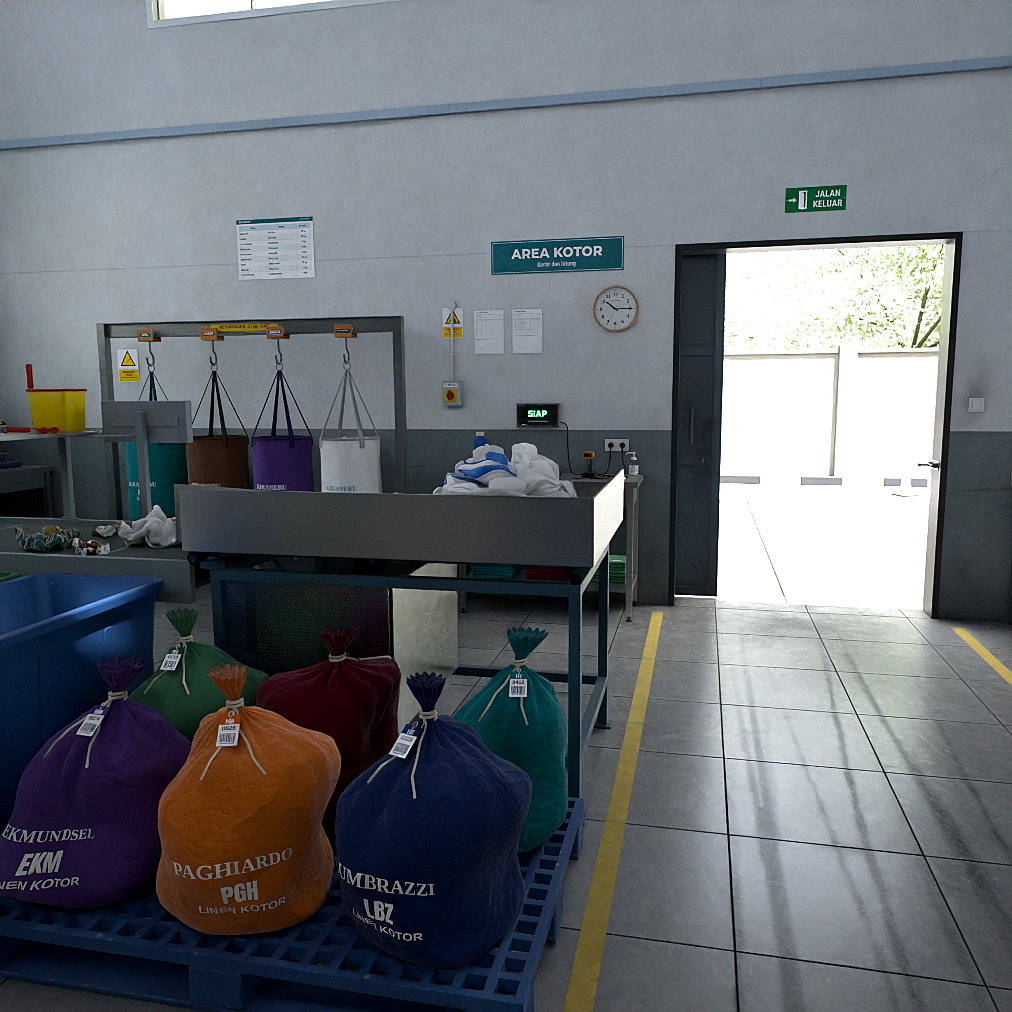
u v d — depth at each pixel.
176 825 1.984
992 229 5.043
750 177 5.298
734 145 5.294
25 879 2.113
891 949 2.224
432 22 5.602
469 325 5.820
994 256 5.060
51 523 4.171
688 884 2.518
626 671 4.422
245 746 2.083
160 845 2.208
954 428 5.233
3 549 3.528
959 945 2.239
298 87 5.861
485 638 5.028
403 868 1.899
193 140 6.085
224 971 1.988
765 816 2.915
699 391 5.807
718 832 2.811
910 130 5.068
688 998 2.048
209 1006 2.009
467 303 5.803
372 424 5.693
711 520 5.869
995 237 5.045
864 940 2.260
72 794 2.145
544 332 5.713
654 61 5.331
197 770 2.047
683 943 2.251
